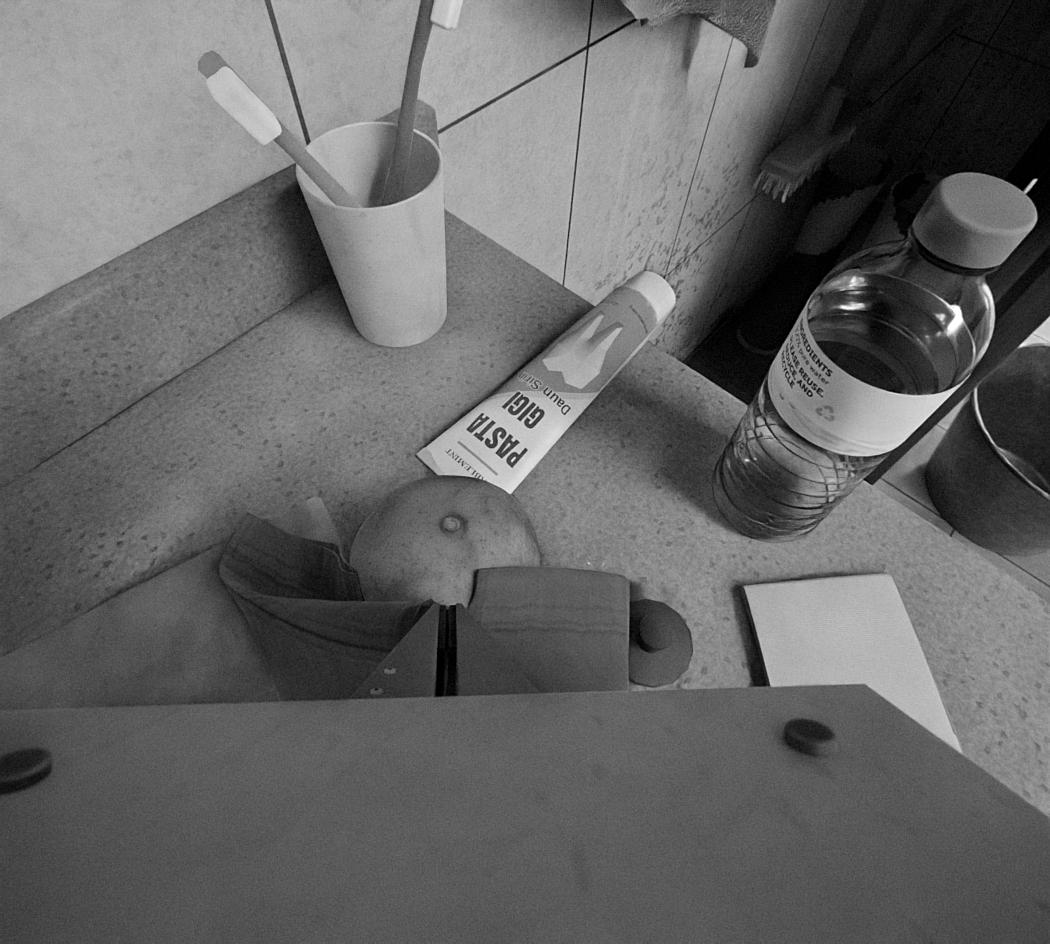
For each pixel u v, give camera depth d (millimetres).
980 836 63
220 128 302
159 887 54
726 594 292
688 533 308
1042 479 1219
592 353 332
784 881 56
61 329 283
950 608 292
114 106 263
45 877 54
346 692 218
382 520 243
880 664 268
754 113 807
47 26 232
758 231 1163
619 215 684
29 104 241
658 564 299
